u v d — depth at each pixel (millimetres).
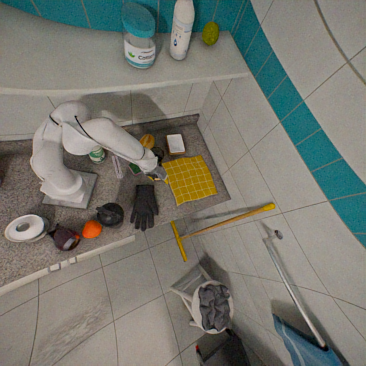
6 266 776
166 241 1789
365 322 655
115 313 1520
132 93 848
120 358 1456
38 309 1453
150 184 1009
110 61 569
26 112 766
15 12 542
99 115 897
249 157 863
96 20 581
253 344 1395
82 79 526
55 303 1473
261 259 1001
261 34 660
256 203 908
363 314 648
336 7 506
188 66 637
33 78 493
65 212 873
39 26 547
